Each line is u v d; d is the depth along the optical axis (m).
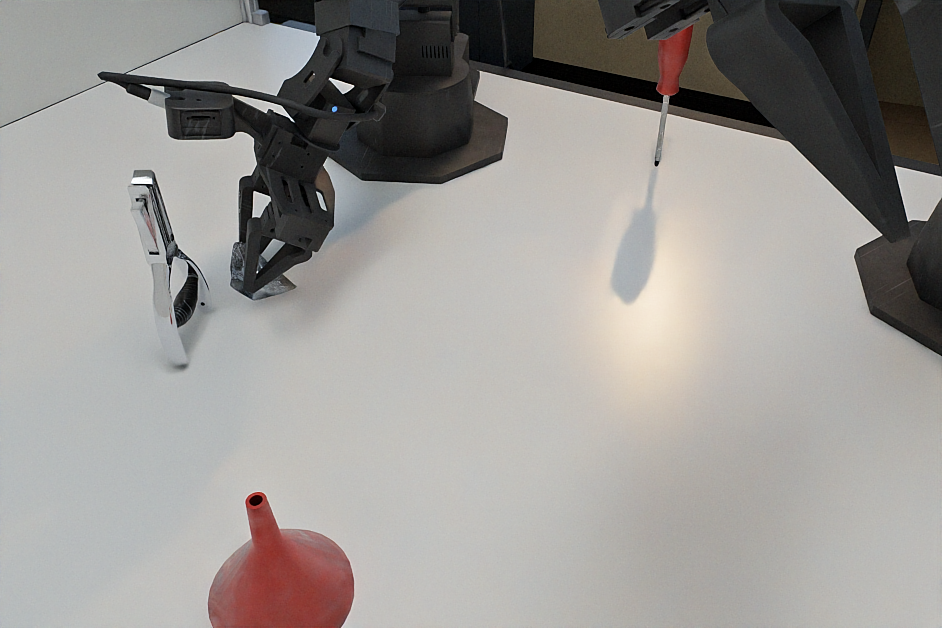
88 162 0.898
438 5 0.822
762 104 0.231
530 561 0.497
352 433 0.580
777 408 0.595
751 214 0.800
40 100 1.000
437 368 0.632
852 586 0.481
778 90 0.226
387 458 0.562
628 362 0.635
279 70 1.092
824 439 0.571
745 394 0.606
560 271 0.730
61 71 1.011
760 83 0.228
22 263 0.748
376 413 0.595
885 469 0.549
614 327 0.668
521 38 2.791
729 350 0.645
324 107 0.613
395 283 0.718
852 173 0.221
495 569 0.493
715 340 0.654
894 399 0.601
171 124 0.579
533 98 1.015
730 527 0.514
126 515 0.527
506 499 0.533
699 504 0.528
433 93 0.840
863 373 0.623
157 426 0.587
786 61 0.221
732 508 0.526
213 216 0.808
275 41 1.175
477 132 0.923
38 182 0.864
